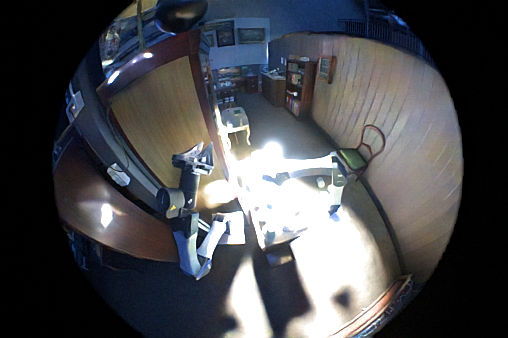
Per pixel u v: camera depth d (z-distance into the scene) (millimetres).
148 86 227
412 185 723
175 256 709
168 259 609
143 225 520
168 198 228
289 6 2093
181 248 287
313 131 2679
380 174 1293
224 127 2056
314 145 2356
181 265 294
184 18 144
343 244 1151
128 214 423
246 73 4430
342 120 1884
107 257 386
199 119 373
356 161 1423
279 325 558
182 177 301
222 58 3679
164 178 517
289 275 1010
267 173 588
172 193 241
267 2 1934
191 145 438
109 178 564
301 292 847
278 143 2412
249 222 1387
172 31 178
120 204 382
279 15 2509
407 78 429
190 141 424
